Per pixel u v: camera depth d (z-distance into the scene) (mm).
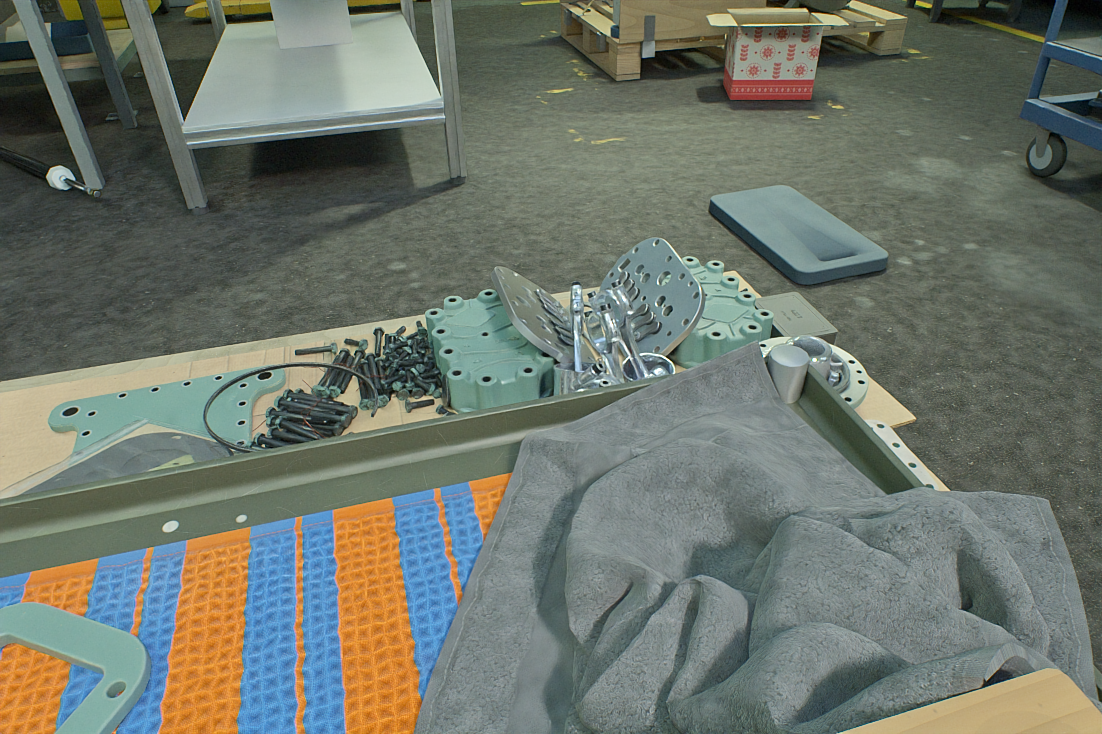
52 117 2725
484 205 2025
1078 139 1940
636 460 400
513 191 2097
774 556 319
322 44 2539
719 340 1114
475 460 456
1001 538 358
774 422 473
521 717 318
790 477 421
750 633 305
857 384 1044
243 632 358
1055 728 210
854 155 2270
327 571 387
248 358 1206
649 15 2821
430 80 2174
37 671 343
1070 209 1941
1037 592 335
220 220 1982
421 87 2119
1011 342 1463
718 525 395
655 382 480
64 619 356
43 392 1143
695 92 2811
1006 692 218
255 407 1104
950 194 2029
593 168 2223
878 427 1011
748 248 1798
